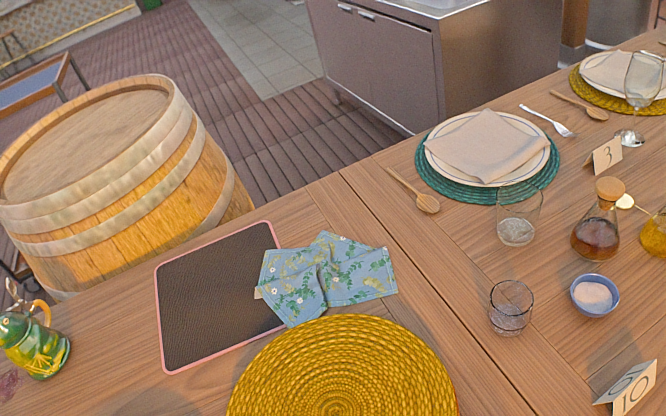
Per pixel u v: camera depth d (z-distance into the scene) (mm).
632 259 658
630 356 545
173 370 691
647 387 498
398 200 885
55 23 5809
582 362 560
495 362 596
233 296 786
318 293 740
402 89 1842
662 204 723
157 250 998
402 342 599
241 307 764
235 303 773
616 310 602
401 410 527
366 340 613
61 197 844
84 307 844
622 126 906
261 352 632
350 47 2086
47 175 977
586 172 827
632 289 619
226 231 926
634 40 1185
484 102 1704
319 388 575
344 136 2448
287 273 799
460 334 640
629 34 2450
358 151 2315
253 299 772
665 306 583
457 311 671
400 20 1605
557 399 532
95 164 953
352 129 2485
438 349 630
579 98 1017
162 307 800
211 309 773
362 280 752
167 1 6522
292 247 851
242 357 689
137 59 4497
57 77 1570
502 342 614
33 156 1086
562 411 519
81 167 960
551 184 825
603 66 1065
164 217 993
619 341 566
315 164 2309
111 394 677
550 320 620
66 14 5810
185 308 787
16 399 698
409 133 1988
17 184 986
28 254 955
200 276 840
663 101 932
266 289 772
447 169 883
